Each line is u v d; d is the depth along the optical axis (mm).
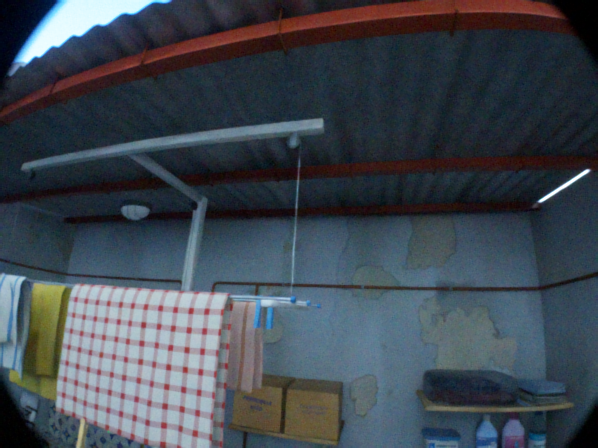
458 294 1526
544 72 585
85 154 942
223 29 542
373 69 655
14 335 658
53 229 2076
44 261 1996
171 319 555
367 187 1384
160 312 564
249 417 1323
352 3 486
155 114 846
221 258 1901
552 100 675
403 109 794
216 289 1848
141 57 582
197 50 545
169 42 575
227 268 1871
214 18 518
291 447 1495
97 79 611
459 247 1592
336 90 739
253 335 772
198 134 840
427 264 1605
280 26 501
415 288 1560
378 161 1103
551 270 1330
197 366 517
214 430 511
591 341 990
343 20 480
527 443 1243
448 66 613
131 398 530
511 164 975
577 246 1124
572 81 588
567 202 1192
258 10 498
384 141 952
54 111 800
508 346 1398
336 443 1194
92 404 544
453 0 434
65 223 2177
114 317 587
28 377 794
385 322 1573
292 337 1661
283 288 1752
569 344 1145
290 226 1854
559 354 1217
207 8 497
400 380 1476
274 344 1672
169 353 535
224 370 535
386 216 1734
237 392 1367
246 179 1208
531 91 655
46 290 813
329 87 717
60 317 804
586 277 1024
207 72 685
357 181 1331
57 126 883
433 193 1457
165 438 496
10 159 1114
